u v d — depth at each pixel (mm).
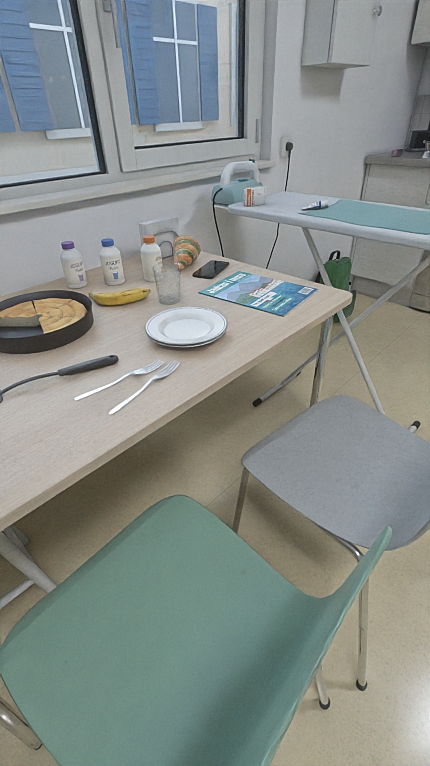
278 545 1260
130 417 670
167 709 575
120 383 754
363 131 2269
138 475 1515
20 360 832
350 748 859
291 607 670
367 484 908
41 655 635
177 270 1272
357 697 932
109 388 741
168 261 1350
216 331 869
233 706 556
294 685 331
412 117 2641
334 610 410
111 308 1040
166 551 779
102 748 544
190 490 1449
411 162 2228
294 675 405
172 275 1235
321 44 1602
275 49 1557
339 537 803
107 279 1164
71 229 1239
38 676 612
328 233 2436
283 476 931
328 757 848
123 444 626
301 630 602
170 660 628
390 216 1229
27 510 536
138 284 1179
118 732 557
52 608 698
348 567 1194
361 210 1307
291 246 2191
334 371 2072
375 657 999
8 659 633
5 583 1179
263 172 1785
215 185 1491
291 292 1090
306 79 1752
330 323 1121
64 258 1109
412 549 1237
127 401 704
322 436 1037
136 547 787
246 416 1788
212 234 1703
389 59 2174
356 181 2437
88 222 1271
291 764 840
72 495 1443
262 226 1933
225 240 1778
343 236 2597
